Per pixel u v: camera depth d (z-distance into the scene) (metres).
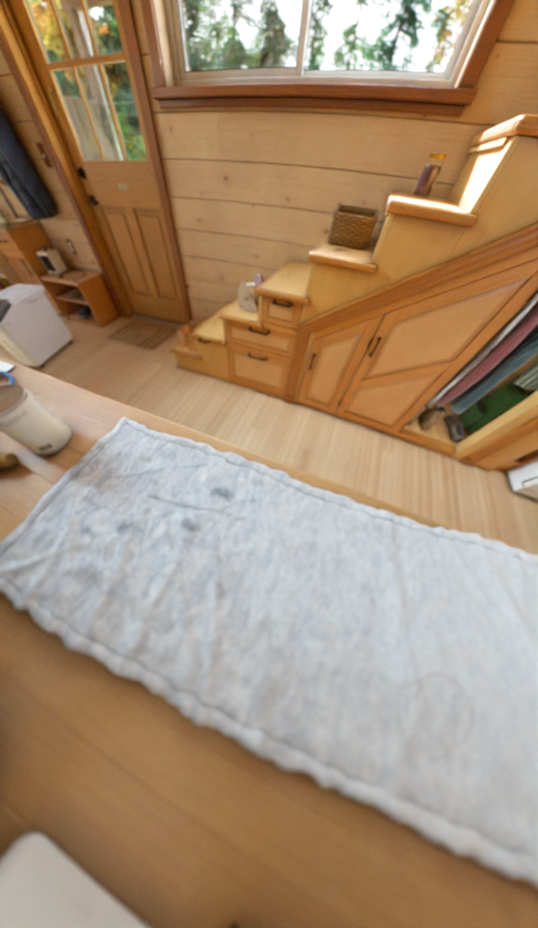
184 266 1.654
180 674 0.213
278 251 1.348
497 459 1.305
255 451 1.416
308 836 0.162
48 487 0.330
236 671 0.219
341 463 1.392
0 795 0.164
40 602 0.241
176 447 0.370
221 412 1.586
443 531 0.303
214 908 0.141
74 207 1.543
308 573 0.278
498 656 0.230
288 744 0.189
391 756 0.185
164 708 0.204
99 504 0.315
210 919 0.138
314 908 0.142
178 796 0.172
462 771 0.181
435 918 0.140
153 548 0.285
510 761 0.184
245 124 0.950
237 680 0.215
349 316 1.015
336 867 0.153
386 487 1.311
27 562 0.262
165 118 1.020
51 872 0.138
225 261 1.519
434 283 0.786
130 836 0.158
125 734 0.192
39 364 1.780
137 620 0.240
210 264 1.572
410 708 0.205
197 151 1.086
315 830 0.164
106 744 0.187
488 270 0.702
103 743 0.187
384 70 0.765
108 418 0.412
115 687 0.210
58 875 0.138
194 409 1.593
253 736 0.188
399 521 0.314
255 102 0.878
